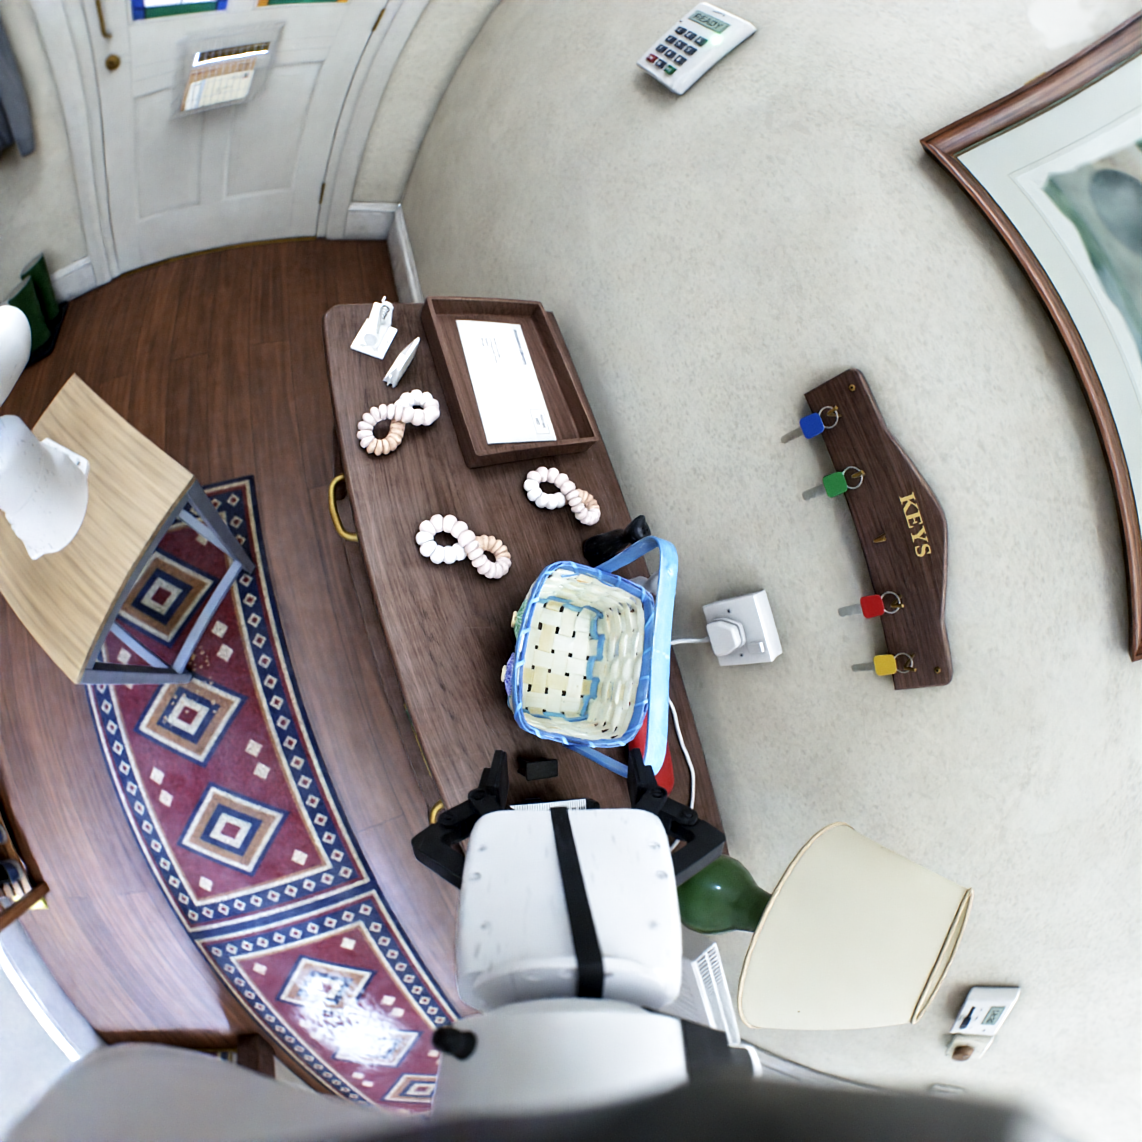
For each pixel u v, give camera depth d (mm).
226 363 1047
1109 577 158
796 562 468
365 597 1006
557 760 475
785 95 241
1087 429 155
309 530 1121
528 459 585
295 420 1149
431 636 470
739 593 551
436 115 891
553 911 138
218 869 766
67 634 343
